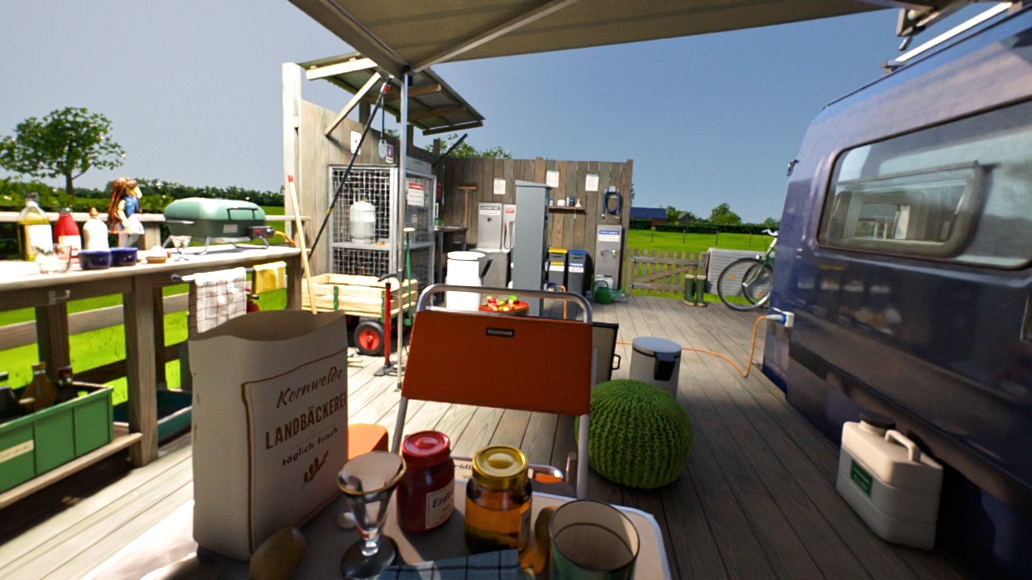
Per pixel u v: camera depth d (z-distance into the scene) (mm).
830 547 1387
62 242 1653
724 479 1709
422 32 1848
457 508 523
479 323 1044
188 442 1802
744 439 2036
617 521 423
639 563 453
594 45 2048
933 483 1380
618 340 3613
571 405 956
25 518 1377
